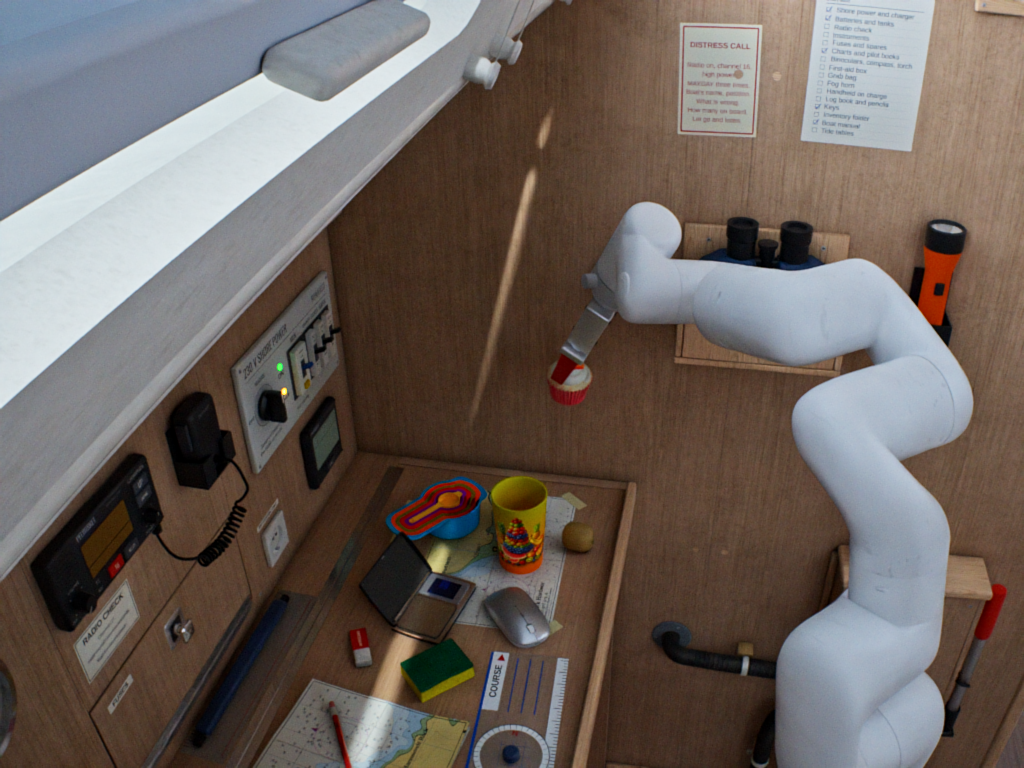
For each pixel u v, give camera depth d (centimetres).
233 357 113.6
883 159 113.8
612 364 139.1
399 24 19.4
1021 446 129.1
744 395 136.3
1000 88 105.3
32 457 19.8
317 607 126.6
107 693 90.5
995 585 138.0
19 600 76.7
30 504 20.6
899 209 116.5
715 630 161.9
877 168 114.6
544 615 124.2
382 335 146.4
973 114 107.8
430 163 129.5
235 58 14.5
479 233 133.3
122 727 93.3
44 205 29.5
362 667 117.0
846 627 70.6
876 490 67.3
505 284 136.5
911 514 67.3
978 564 138.8
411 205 133.6
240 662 115.7
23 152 9.5
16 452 19.0
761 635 160.0
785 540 148.1
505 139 125.1
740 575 154.1
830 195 118.0
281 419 120.8
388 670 116.4
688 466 145.2
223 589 114.9
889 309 78.2
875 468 67.2
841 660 68.7
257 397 118.8
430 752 104.4
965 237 112.2
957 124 109.0
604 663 115.4
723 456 142.7
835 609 73.4
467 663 114.1
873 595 71.6
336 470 150.7
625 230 105.4
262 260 32.7
